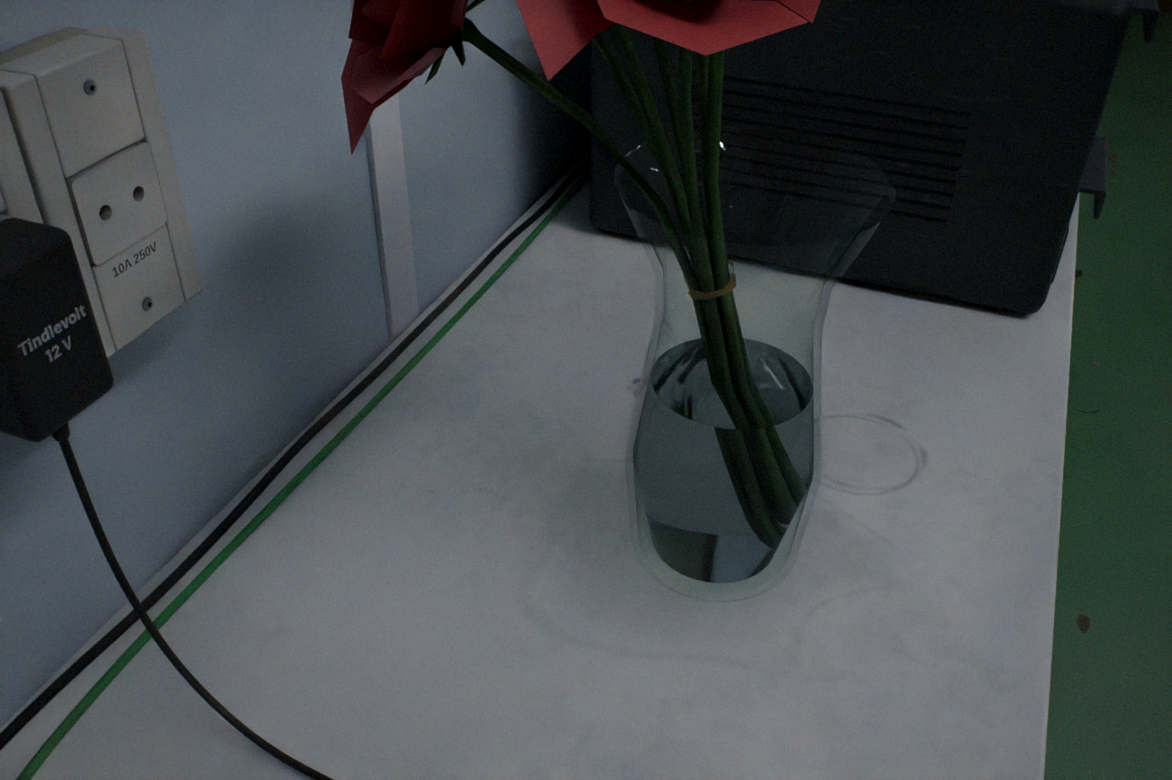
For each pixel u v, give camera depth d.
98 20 0.454
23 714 0.480
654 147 0.431
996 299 0.772
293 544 0.580
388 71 0.364
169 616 0.533
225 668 0.510
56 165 0.394
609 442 0.656
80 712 0.484
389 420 0.672
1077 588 1.732
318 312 0.666
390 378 0.709
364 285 0.711
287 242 0.619
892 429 0.670
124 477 0.535
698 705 0.496
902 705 0.497
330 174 0.644
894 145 0.738
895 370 0.724
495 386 0.703
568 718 0.489
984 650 0.525
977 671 0.514
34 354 0.365
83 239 0.415
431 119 0.743
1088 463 1.995
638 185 0.430
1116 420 2.106
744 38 0.292
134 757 0.469
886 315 0.782
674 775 0.465
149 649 0.519
